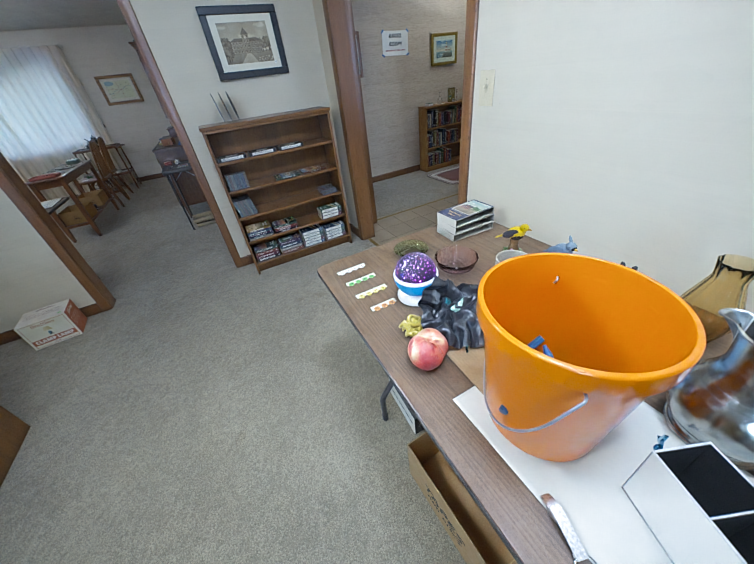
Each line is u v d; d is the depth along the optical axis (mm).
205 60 1956
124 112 5511
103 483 1266
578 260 503
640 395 324
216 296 2340
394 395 1418
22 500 1245
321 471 1212
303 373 1629
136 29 1745
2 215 1845
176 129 2039
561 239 1036
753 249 646
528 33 898
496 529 443
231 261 2799
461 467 509
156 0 1739
